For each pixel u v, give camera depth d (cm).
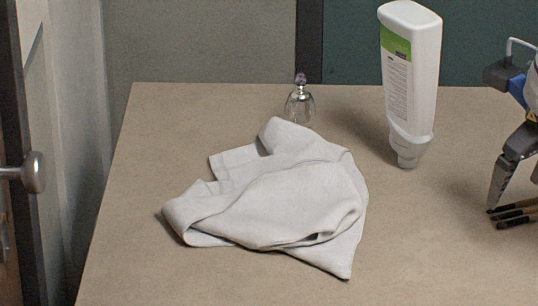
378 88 222.4
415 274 176.5
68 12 217.0
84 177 235.5
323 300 171.5
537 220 187.5
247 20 262.1
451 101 218.4
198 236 183.3
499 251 181.1
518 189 194.9
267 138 200.2
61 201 207.4
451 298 171.9
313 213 184.5
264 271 177.0
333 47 266.2
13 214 178.7
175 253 180.6
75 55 224.4
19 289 183.1
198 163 201.2
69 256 212.8
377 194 193.7
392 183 196.3
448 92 221.2
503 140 207.3
